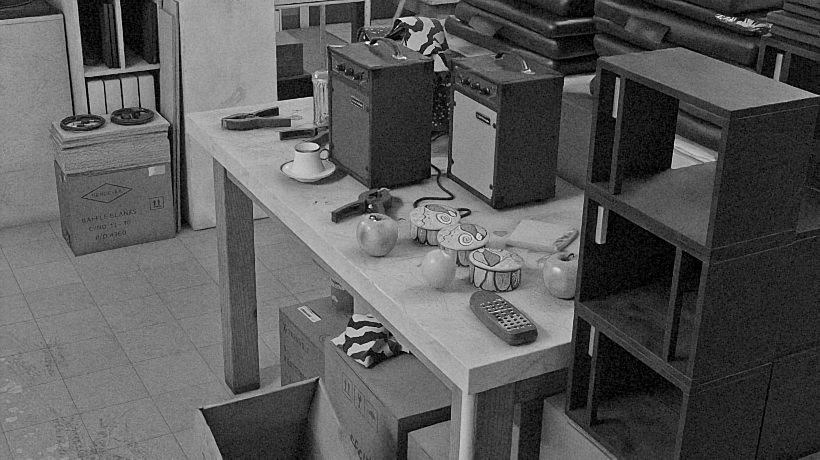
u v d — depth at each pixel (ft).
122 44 12.902
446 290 6.484
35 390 10.229
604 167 5.386
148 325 11.400
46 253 12.927
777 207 4.806
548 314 6.236
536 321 6.158
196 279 12.385
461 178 7.878
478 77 7.437
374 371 8.463
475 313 6.184
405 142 7.798
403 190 7.906
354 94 7.744
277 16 21.392
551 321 6.161
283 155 8.520
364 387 8.359
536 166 7.556
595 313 5.548
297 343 9.696
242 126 8.995
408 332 6.242
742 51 6.712
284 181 8.023
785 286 5.054
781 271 4.999
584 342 5.784
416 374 8.441
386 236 6.775
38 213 13.694
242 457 7.908
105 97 13.119
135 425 9.745
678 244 4.894
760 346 5.129
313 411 7.720
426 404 8.058
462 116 7.711
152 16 13.021
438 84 9.161
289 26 23.048
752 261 4.875
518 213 7.562
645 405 5.983
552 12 8.553
